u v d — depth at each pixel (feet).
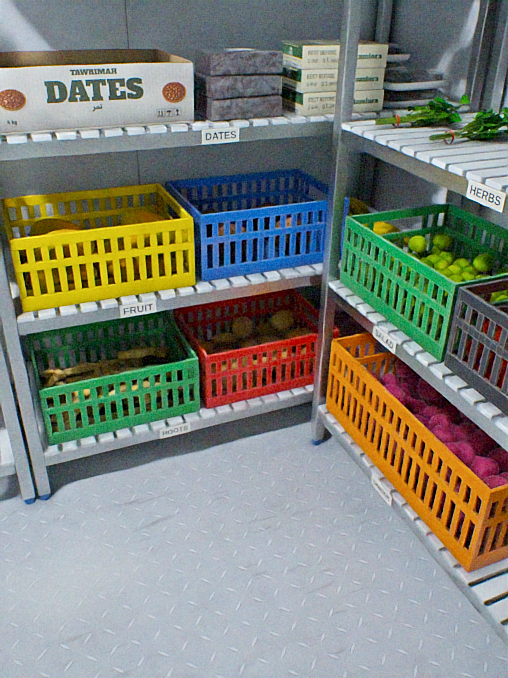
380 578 4.657
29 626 4.268
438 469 4.631
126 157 5.728
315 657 4.108
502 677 4.011
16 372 4.622
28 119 3.930
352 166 6.712
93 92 4.005
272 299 6.533
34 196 5.087
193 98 4.270
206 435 6.070
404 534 5.030
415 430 4.374
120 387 5.407
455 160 3.563
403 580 4.645
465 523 4.038
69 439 5.188
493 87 4.827
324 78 4.572
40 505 5.238
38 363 6.232
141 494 5.368
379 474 4.919
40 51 4.570
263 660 4.083
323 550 4.876
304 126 4.610
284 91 4.840
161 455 5.807
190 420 5.498
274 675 3.997
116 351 6.076
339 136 4.499
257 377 5.674
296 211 5.046
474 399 3.677
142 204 5.998
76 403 5.052
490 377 3.612
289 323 6.257
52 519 5.106
